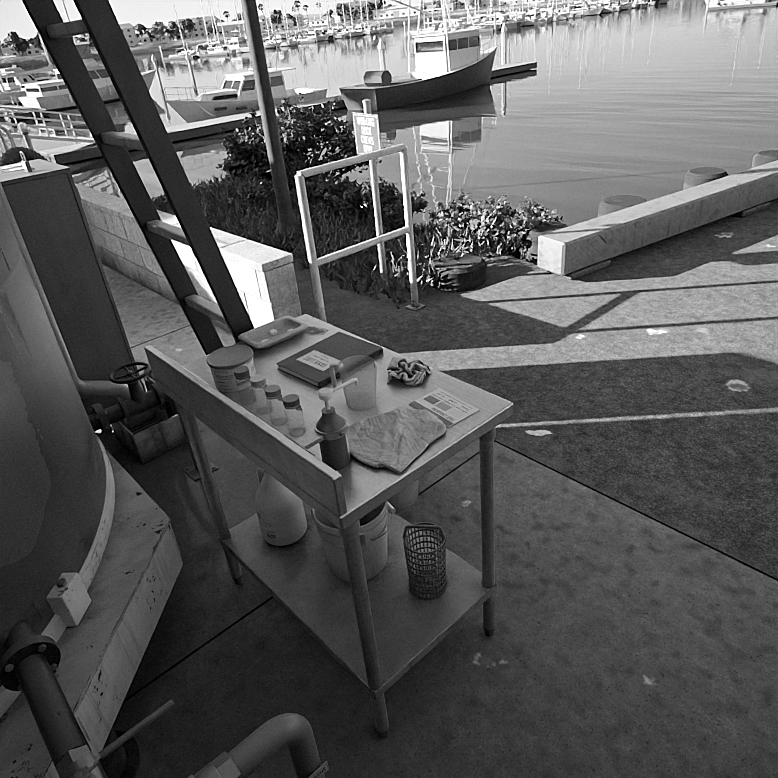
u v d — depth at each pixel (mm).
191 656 2036
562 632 1989
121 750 1730
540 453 2785
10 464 1572
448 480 2681
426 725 1769
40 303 2000
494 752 1688
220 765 1221
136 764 1735
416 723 1777
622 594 2094
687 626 1967
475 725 1756
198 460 1984
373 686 1617
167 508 2689
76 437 1975
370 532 1831
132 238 4876
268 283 3528
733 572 2131
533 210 5233
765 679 1796
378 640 1754
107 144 1956
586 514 2432
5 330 1621
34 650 1493
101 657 1655
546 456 2762
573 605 2073
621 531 2339
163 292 4844
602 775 1614
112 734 1689
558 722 1743
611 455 2728
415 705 1823
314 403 1641
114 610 1782
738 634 1927
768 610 1991
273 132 5294
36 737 1473
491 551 1803
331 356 1822
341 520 1260
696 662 1860
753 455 2644
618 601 2071
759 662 1842
